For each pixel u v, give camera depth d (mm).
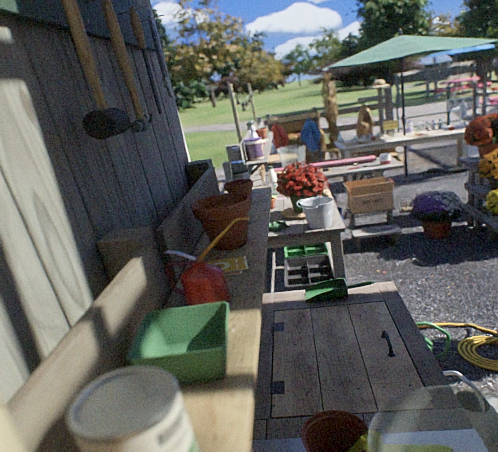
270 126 6904
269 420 1214
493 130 4046
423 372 1304
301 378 1362
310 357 1458
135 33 1112
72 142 829
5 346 571
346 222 5191
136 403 427
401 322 1573
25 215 654
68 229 768
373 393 1253
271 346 1553
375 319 1618
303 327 1640
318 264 3562
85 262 809
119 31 947
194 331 705
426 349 1405
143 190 1170
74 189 809
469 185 4251
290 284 3291
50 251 704
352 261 4102
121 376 474
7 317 583
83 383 535
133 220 1069
